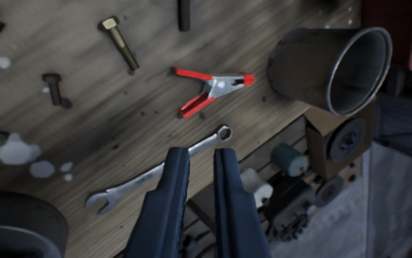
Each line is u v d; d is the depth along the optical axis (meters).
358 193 2.817
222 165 0.095
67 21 0.184
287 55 0.263
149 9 0.205
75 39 0.191
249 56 0.273
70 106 0.213
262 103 0.317
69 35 0.188
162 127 0.265
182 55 0.237
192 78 0.254
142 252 0.057
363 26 0.331
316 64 0.225
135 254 0.057
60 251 0.228
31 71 0.188
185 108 0.262
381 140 2.173
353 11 0.314
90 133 0.232
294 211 1.221
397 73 1.417
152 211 0.070
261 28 0.264
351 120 1.245
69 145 0.228
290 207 1.200
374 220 3.619
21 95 0.192
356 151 1.485
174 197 0.077
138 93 0.235
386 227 4.132
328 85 0.214
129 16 0.201
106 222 0.291
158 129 0.264
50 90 0.193
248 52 0.270
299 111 0.359
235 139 0.325
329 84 0.213
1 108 0.190
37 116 0.204
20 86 0.189
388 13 0.292
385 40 0.226
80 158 0.239
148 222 0.066
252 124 0.327
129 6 0.198
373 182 2.868
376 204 3.305
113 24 0.184
